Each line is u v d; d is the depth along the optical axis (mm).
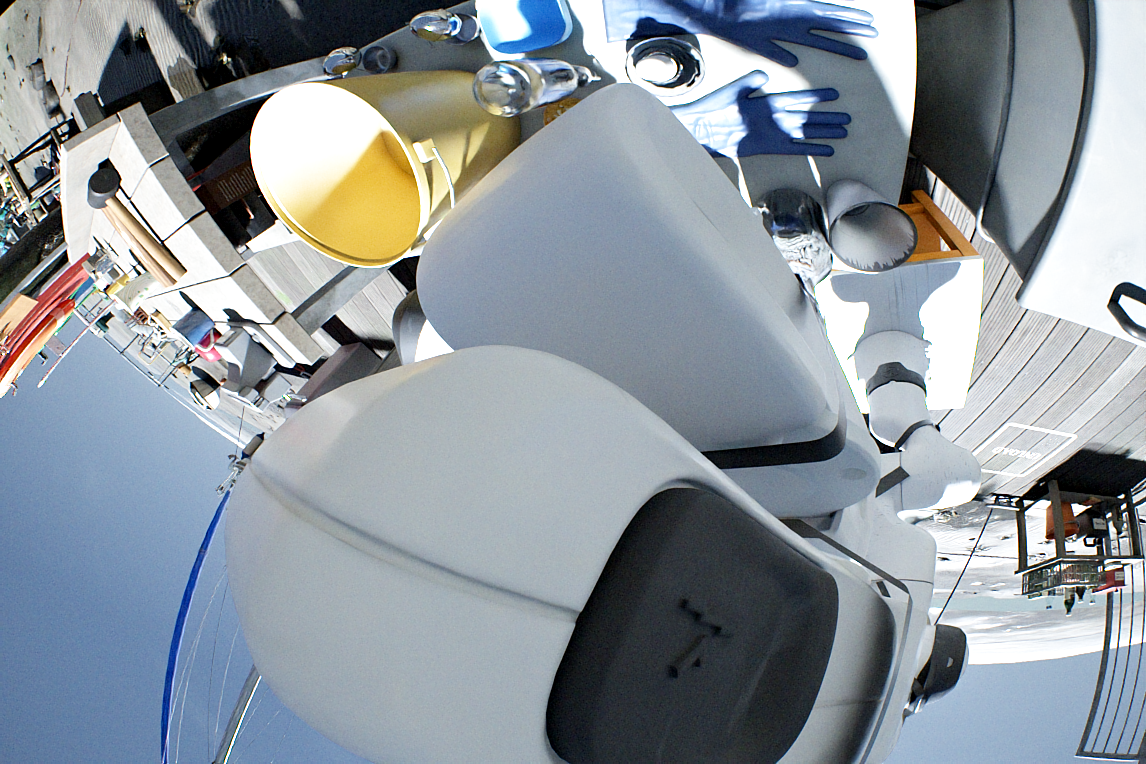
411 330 347
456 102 311
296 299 2145
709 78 308
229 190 706
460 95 317
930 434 475
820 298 642
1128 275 128
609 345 56
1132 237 103
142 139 214
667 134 64
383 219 471
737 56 271
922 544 385
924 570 362
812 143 335
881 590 368
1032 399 936
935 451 448
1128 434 719
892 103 247
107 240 501
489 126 365
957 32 162
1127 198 85
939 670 211
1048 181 149
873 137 294
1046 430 994
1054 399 874
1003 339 840
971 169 281
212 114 302
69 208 259
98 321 3095
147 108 1352
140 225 354
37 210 1270
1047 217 166
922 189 637
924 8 236
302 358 604
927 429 485
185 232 359
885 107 255
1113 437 787
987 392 1029
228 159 868
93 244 577
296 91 226
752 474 88
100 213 390
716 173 77
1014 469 1263
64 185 182
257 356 589
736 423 63
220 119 1473
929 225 606
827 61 237
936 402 722
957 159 310
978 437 1223
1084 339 645
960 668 203
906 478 460
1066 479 1121
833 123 298
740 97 313
